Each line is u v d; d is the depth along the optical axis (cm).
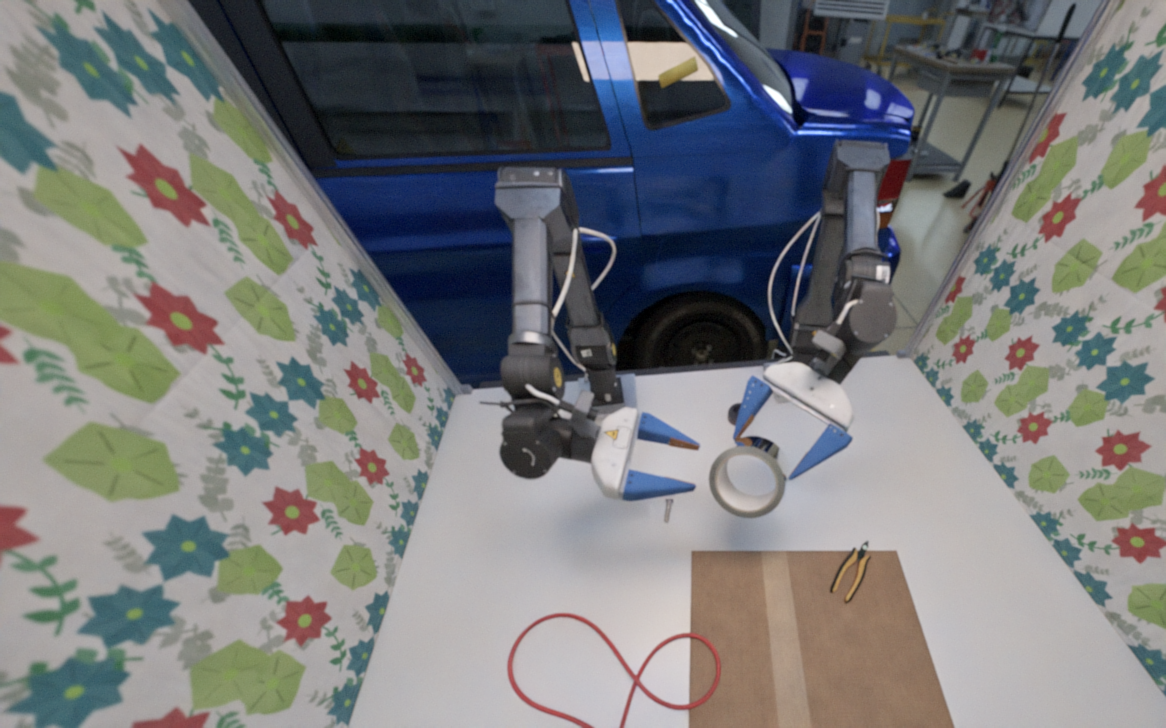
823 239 67.2
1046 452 67.5
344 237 57.6
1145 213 50.5
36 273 28.6
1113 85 52.1
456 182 96.0
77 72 32.2
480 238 104.9
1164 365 50.5
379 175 93.6
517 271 43.3
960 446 82.2
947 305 85.6
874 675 54.8
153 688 32.1
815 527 69.2
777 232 115.8
